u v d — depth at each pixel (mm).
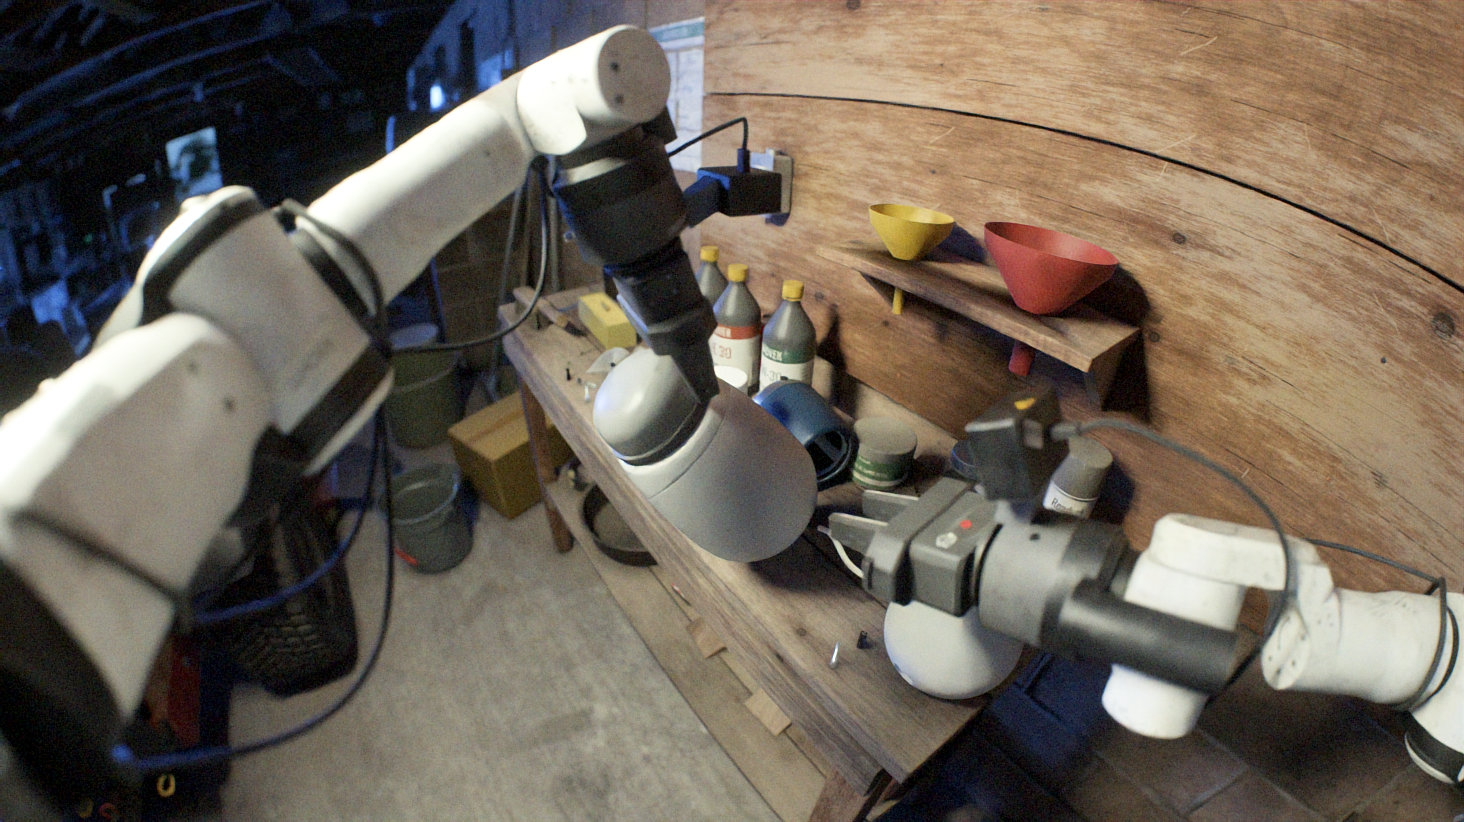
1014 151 590
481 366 2798
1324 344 354
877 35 680
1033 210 599
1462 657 118
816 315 996
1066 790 821
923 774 900
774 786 887
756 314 934
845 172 829
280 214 208
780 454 519
